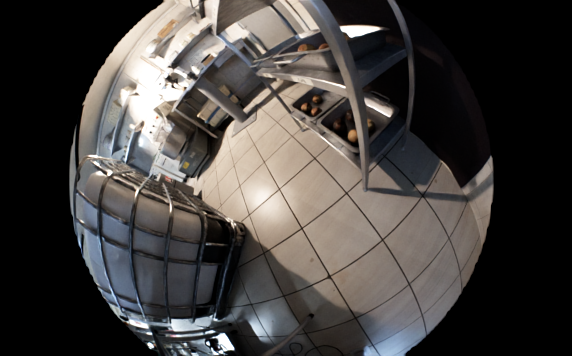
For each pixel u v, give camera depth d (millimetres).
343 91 192
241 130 1528
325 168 749
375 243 458
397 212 445
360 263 458
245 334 513
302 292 533
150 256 353
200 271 600
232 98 1624
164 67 981
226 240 839
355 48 153
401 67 244
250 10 216
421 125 371
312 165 805
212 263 657
